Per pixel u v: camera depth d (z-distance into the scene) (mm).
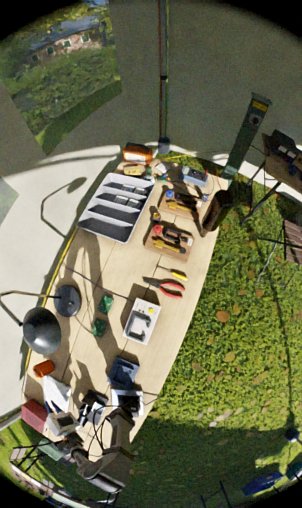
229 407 1027
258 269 1406
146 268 670
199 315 1320
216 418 1014
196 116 1233
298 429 730
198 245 690
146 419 1033
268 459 611
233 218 1549
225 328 1252
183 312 618
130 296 641
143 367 562
